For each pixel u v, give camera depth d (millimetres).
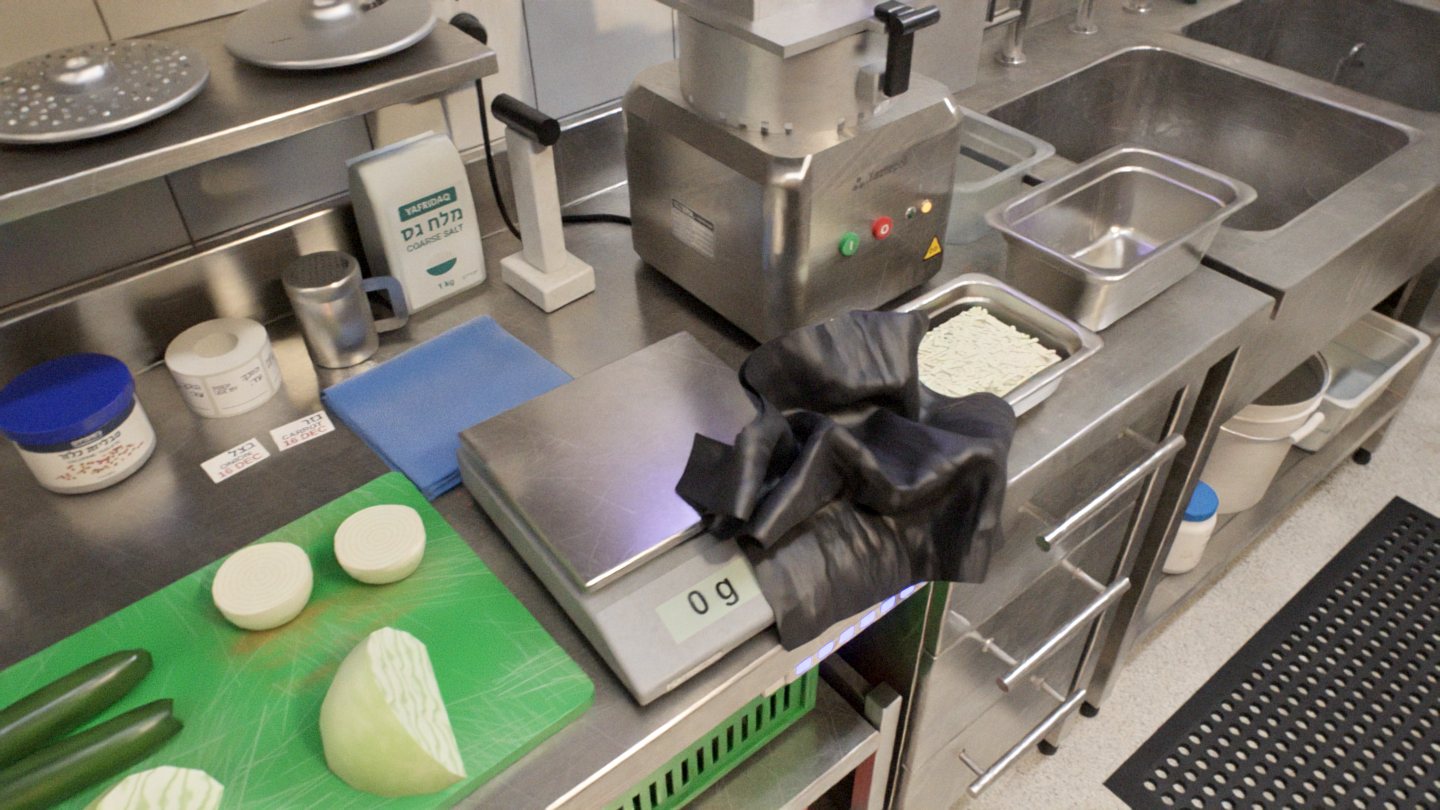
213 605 784
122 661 711
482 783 681
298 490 895
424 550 822
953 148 1003
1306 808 1589
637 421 851
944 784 1355
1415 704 1723
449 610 777
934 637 1073
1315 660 1792
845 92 911
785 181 894
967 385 915
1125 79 1636
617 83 1246
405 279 1057
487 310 1096
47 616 795
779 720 1140
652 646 725
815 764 1126
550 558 766
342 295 976
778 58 883
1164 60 1608
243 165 1011
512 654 746
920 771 1258
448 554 819
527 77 1163
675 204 1031
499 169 1171
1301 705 1725
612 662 728
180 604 785
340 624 768
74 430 850
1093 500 1013
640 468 809
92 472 883
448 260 1082
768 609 760
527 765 693
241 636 761
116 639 761
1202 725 1713
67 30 862
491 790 680
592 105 1239
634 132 1035
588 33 1184
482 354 1028
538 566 788
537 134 970
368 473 910
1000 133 1390
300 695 722
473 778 673
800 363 811
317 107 790
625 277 1139
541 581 814
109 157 726
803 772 1119
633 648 721
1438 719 1702
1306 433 1672
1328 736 1681
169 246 1005
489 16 1038
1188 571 1707
